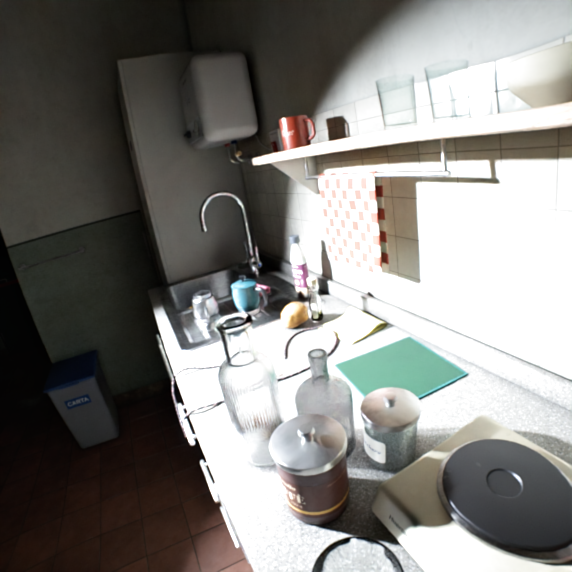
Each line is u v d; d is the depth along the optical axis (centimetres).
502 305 61.7
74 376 177.9
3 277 317.1
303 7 88.2
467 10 49.6
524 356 59.3
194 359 94.6
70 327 200.3
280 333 101.1
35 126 167.2
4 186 167.2
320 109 98.5
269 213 155.7
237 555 116.6
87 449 185.1
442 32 55.1
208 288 172.3
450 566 30.6
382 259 83.2
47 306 191.7
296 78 104.2
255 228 178.0
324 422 45.6
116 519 137.2
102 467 170.1
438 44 56.8
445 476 39.3
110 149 188.5
